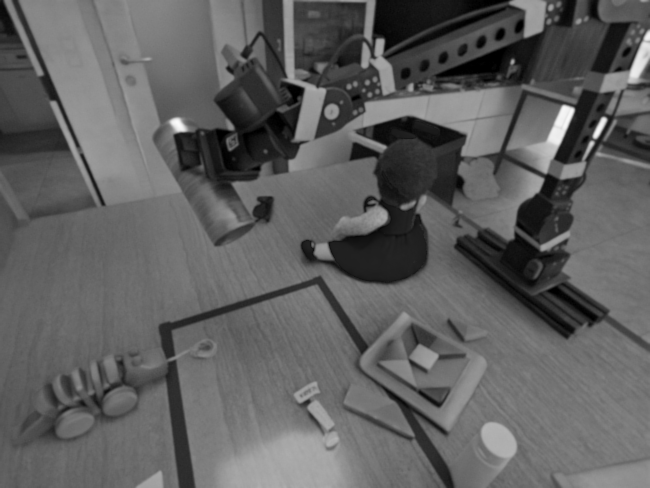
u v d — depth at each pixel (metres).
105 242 0.914
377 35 2.346
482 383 0.620
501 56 3.074
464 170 3.082
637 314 1.906
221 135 0.500
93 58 1.989
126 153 2.355
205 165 0.469
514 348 0.682
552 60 2.791
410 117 2.365
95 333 0.682
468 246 0.883
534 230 0.694
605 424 0.567
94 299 0.753
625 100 2.466
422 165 0.676
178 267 0.843
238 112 0.414
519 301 0.784
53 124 3.873
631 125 4.100
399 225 0.777
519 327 0.724
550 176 0.652
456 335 0.703
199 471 0.497
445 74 2.928
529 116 3.302
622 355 0.676
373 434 0.545
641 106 2.351
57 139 3.661
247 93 0.406
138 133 2.162
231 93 0.399
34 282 0.789
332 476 0.497
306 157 2.504
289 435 0.540
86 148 2.236
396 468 0.507
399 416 0.553
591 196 2.982
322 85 0.415
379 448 0.528
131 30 1.877
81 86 2.040
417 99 2.627
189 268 0.842
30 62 3.433
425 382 0.600
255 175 0.553
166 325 0.702
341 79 0.416
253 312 0.737
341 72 0.435
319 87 0.398
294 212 1.058
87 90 2.063
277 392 0.595
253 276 0.825
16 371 0.613
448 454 0.524
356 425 0.555
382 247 0.792
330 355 0.657
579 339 0.704
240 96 0.403
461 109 2.878
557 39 2.679
